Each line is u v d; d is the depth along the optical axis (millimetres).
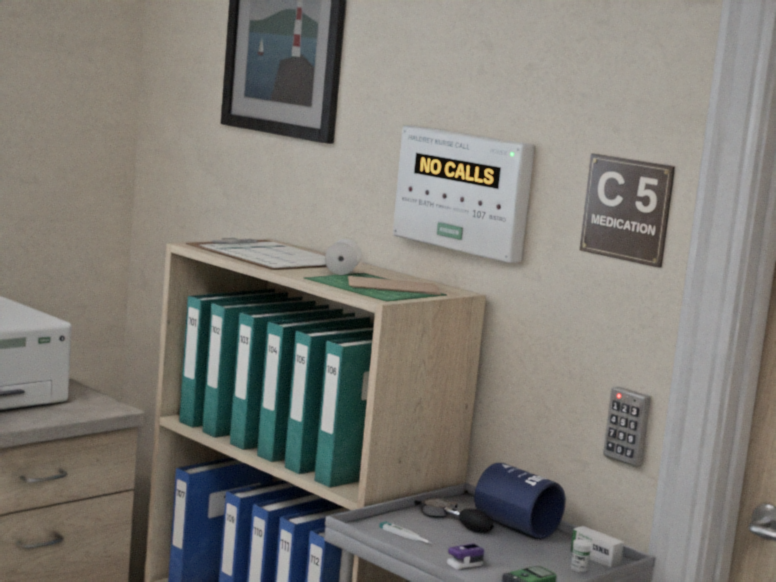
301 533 2894
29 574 3045
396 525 2631
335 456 2784
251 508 3033
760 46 2372
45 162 3531
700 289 2478
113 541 3192
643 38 2553
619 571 2488
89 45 3555
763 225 2441
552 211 2729
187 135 3555
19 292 3551
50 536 3065
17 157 3472
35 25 3436
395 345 2675
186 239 3586
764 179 2412
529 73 2748
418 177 2927
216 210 3489
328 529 2612
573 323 2709
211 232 3509
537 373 2782
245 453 2962
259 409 2992
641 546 2627
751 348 2474
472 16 2845
